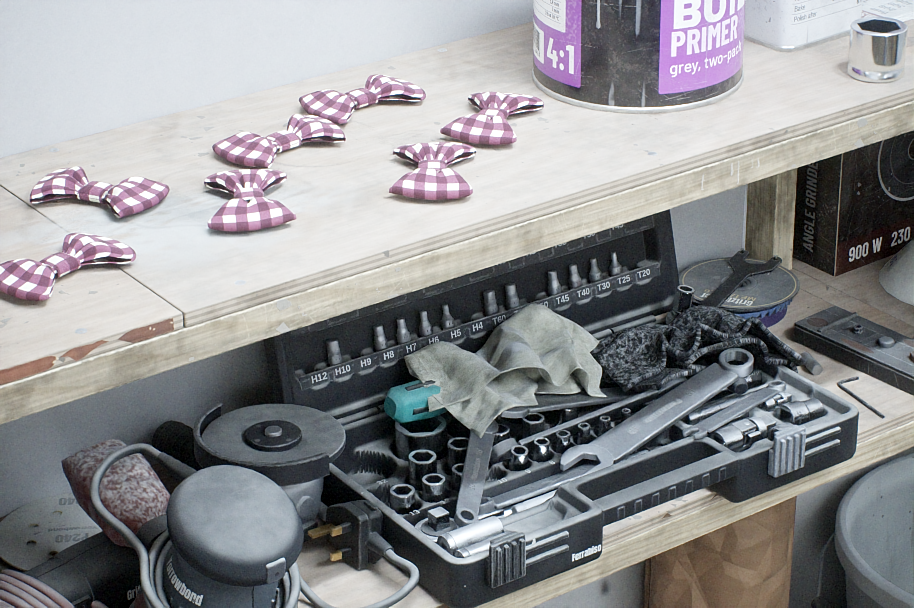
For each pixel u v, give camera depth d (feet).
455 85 6.284
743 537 7.373
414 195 5.549
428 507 6.061
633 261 6.956
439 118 6.066
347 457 6.391
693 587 7.497
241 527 5.236
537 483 6.199
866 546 8.394
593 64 6.053
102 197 5.552
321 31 6.325
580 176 5.702
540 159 5.804
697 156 5.823
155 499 5.666
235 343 5.162
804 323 7.088
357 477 6.392
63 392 4.935
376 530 5.967
